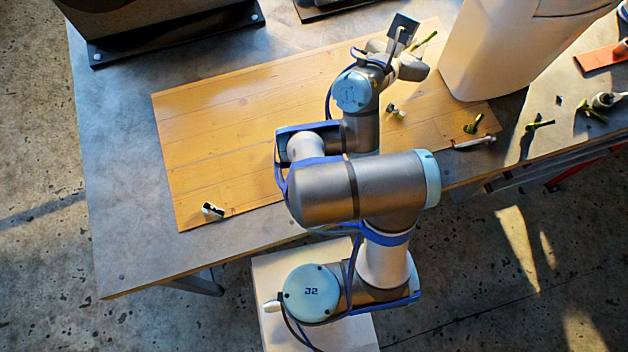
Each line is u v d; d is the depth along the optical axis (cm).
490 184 113.4
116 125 88.3
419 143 85.4
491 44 70.2
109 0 82.0
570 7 60.4
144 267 76.4
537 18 62.2
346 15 99.5
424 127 86.9
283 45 96.2
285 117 88.2
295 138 59.3
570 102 89.3
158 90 91.7
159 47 94.9
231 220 79.8
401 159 43.3
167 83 92.4
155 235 78.8
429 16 99.1
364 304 58.9
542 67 81.3
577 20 63.0
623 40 90.4
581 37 96.1
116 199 81.7
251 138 86.3
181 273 76.5
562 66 93.0
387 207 43.0
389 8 100.2
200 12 98.8
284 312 65.5
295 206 42.4
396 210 43.8
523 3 60.3
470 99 87.5
